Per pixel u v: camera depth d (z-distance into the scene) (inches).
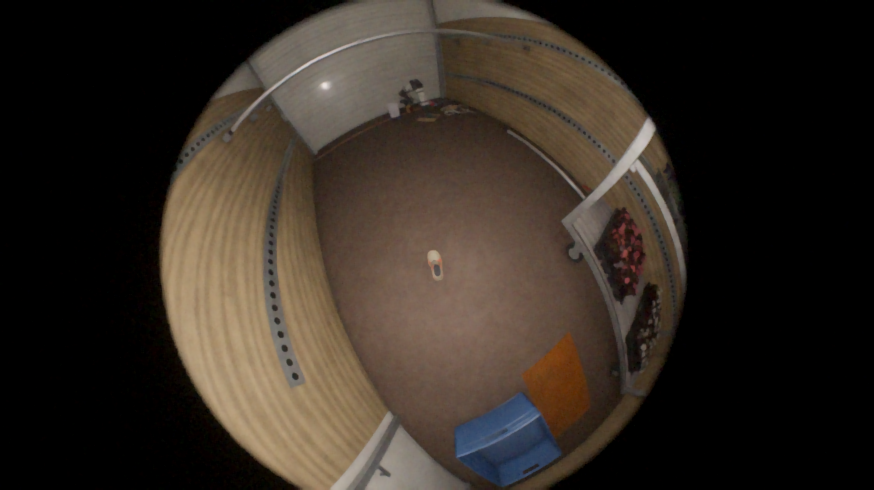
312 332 18.58
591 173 23.69
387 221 33.57
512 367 20.74
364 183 39.04
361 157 44.15
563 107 17.97
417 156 39.67
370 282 29.68
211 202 5.91
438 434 17.40
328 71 23.32
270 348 10.01
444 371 22.58
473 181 34.05
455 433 15.77
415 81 34.52
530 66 14.25
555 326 21.46
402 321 26.52
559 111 20.09
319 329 20.48
